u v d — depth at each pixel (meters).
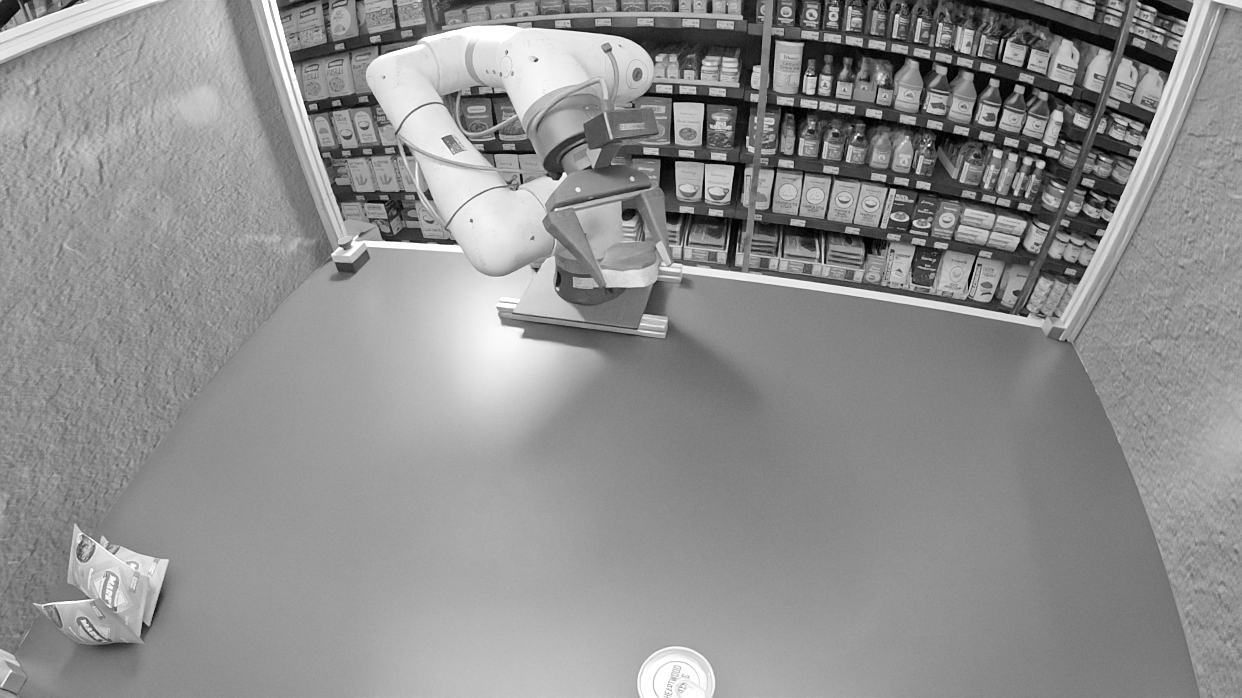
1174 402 0.571
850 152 1.815
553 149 0.563
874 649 0.531
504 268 0.800
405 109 0.788
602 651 0.557
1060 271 1.821
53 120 0.473
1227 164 0.448
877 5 1.414
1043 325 0.939
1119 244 0.734
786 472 0.736
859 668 0.516
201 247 0.849
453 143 0.790
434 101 0.806
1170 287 0.598
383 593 0.607
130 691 0.440
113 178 0.615
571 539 0.672
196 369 0.877
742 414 0.822
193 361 0.867
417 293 1.104
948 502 0.671
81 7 0.435
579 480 0.743
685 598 0.605
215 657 0.507
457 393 0.877
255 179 0.958
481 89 1.946
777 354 0.920
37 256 0.498
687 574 0.629
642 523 0.688
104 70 0.536
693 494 0.718
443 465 0.766
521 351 0.951
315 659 0.529
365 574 0.626
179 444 0.787
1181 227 0.567
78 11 0.433
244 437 0.804
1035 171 1.611
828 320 0.985
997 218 1.794
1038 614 0.520
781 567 0.627
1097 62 1.243
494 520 0.695
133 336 0.714
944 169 1.870
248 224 0.966
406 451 0.786
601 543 0.667
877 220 1.972
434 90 0.824
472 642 0.564
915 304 1.021
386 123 2.171
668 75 1.789
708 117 1.890
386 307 1.073
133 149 0.641
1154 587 0.499
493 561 0.648
